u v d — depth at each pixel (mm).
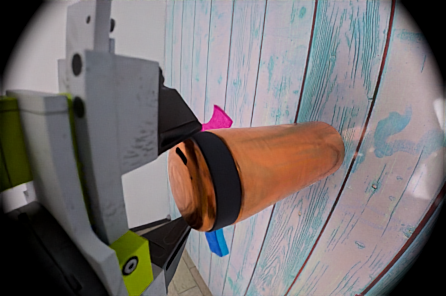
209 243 485
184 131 114
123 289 57
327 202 213
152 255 114
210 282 618
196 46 441
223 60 355
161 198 907
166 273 114
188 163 108
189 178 107
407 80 129
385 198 156
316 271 234
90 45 52
